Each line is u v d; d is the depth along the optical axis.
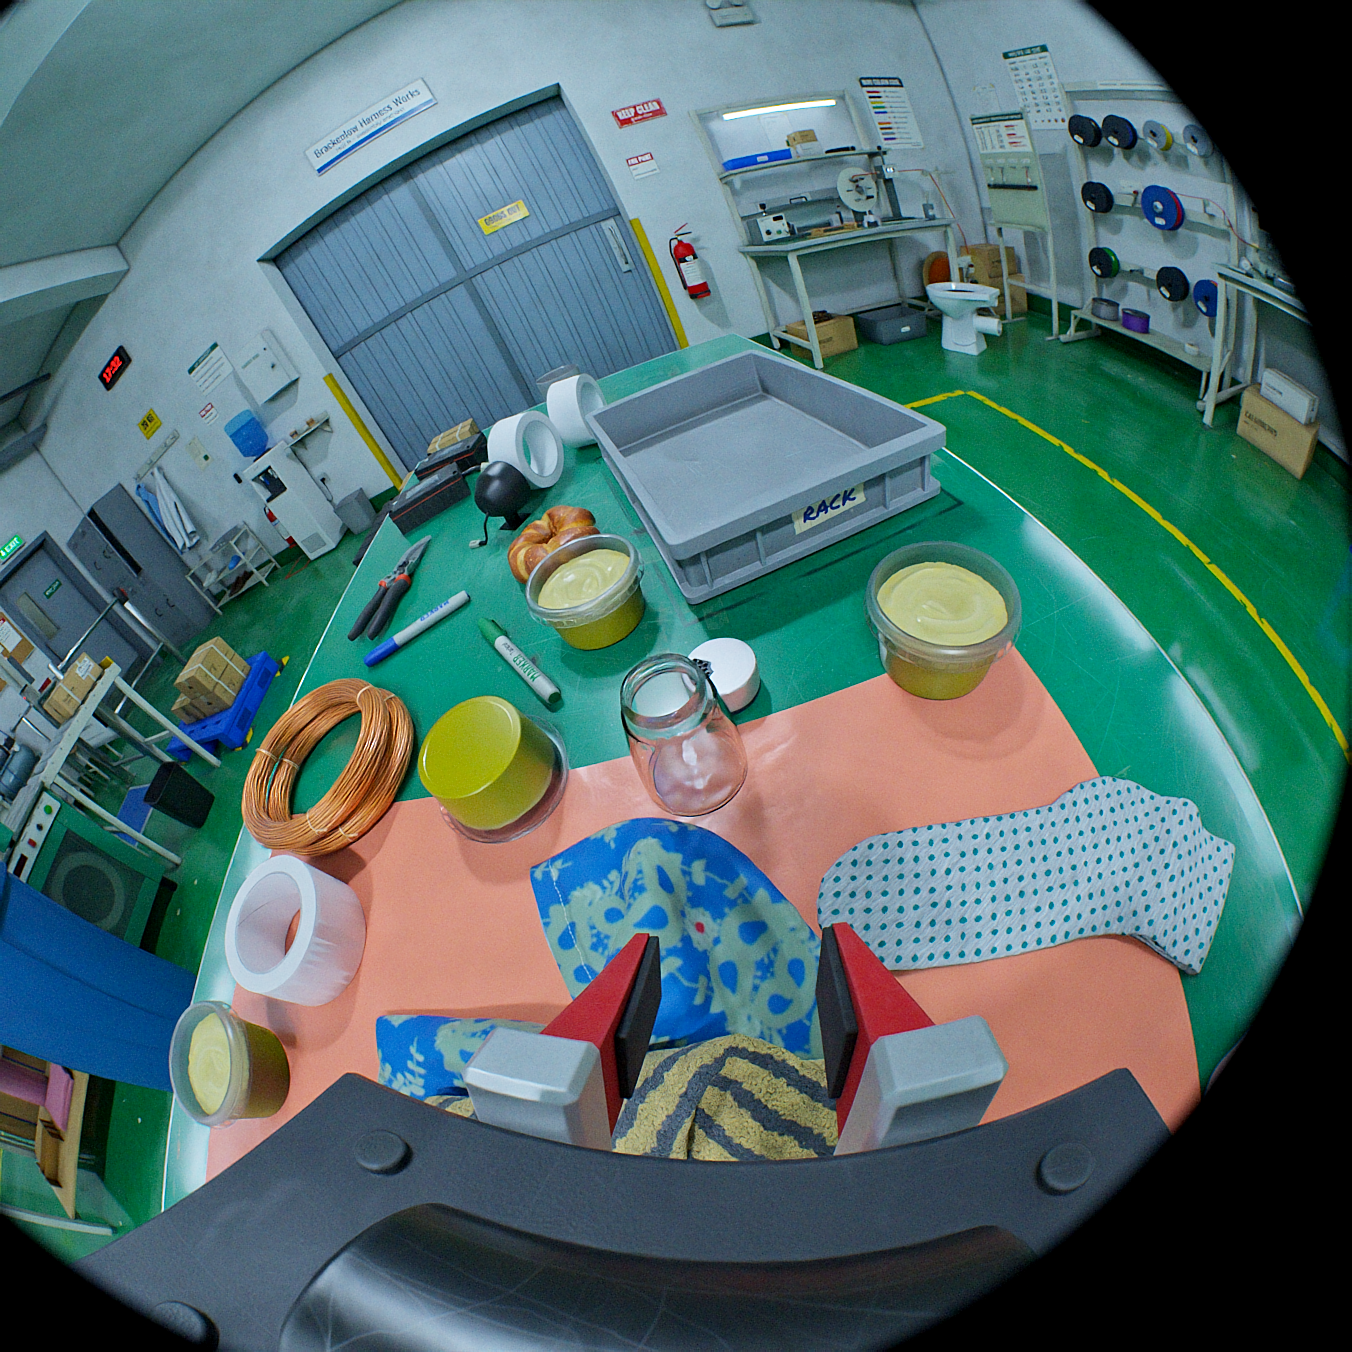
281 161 1.880
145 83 0.753
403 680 0.463
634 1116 0.113
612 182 2.165
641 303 2.934
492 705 0.301
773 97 1.557
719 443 0.517
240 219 2.112
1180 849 0.063
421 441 3.667
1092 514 0.852
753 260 2.368
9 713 2.371
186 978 1.005
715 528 0.308
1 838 0.797
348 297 2.849
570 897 0.235
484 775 0.262
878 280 2.362
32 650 2.753
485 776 0.261
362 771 0.325
